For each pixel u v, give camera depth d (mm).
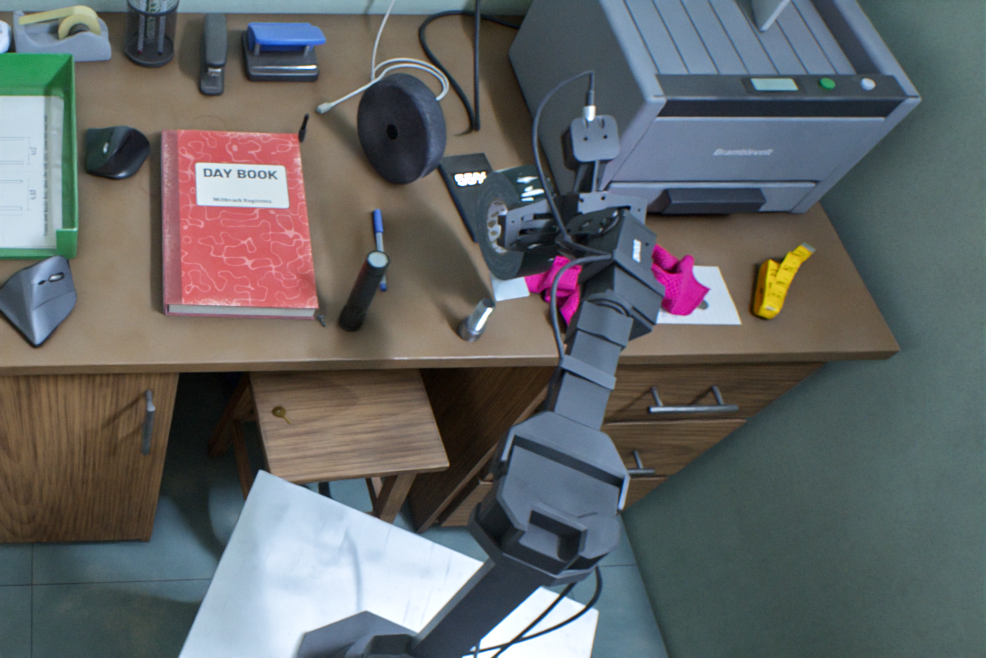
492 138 1348
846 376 1333
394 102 1203
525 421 736
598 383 759
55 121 1316
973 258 1140
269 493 1169
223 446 1869
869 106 1119
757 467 1512
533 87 1360
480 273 1220
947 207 1173
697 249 1259
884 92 1114
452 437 1661
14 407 1263
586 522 681
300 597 1102
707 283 1229
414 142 1205
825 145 1174
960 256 1157
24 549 1800
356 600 1103
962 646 1166
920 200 1210
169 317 1161
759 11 1214
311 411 1463
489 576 733
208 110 1350
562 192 1286
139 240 1221
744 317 1204
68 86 1348
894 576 1261
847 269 1254
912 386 1228
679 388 1314
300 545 1135
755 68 1171
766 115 1124
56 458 1415
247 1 1448
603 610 1794
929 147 1196
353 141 1332
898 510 1253
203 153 1270
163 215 1211
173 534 1831
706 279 1233
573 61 1250
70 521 1652
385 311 1182
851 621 1334
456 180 1289
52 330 1135
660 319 1195
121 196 1258
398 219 1261
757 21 1214
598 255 811
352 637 1071
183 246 1186
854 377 1319
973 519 1148
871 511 1296
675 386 1308
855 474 1321
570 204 924
